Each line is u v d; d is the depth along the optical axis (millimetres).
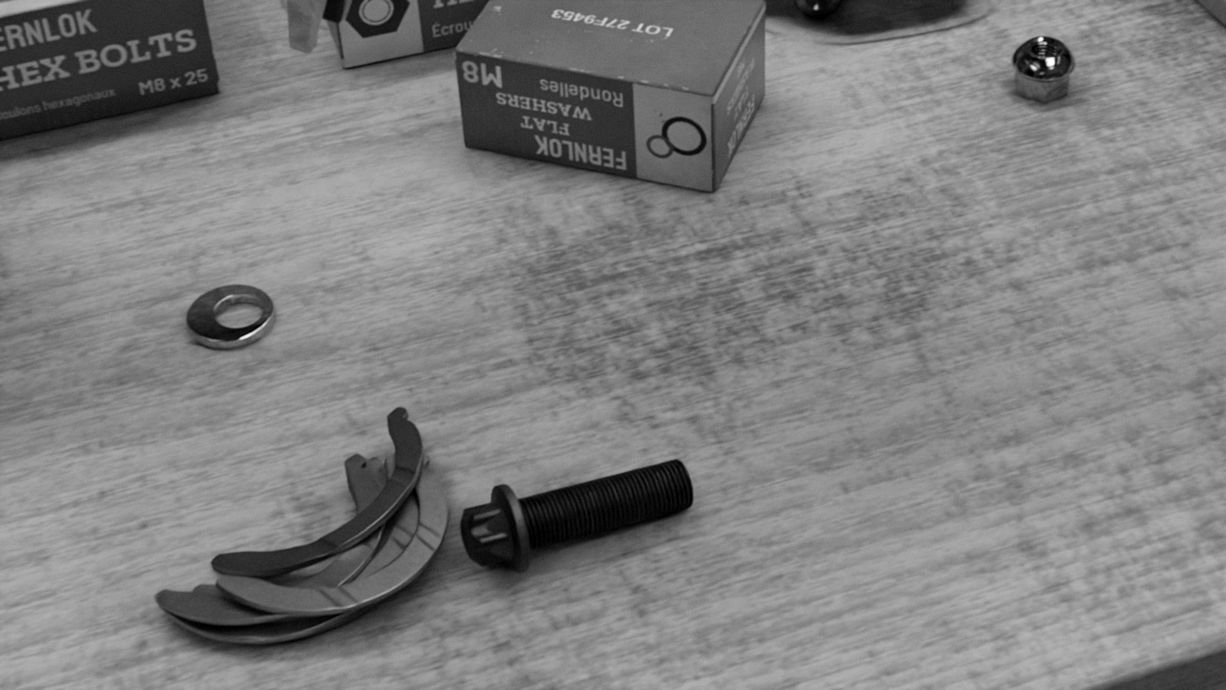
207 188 777
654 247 744
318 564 634
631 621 614
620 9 780
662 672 599
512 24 774
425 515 632
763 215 757
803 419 676
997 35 840
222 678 602
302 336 713
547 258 741
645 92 746
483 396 688
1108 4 855
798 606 617
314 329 716
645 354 702
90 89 802
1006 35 840
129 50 797
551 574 629
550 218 758
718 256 740
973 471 657
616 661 603
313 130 803
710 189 765
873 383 688
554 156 780
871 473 657
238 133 803
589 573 629
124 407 689
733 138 776
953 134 791
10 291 735
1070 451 662
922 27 846
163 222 763
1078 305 715
